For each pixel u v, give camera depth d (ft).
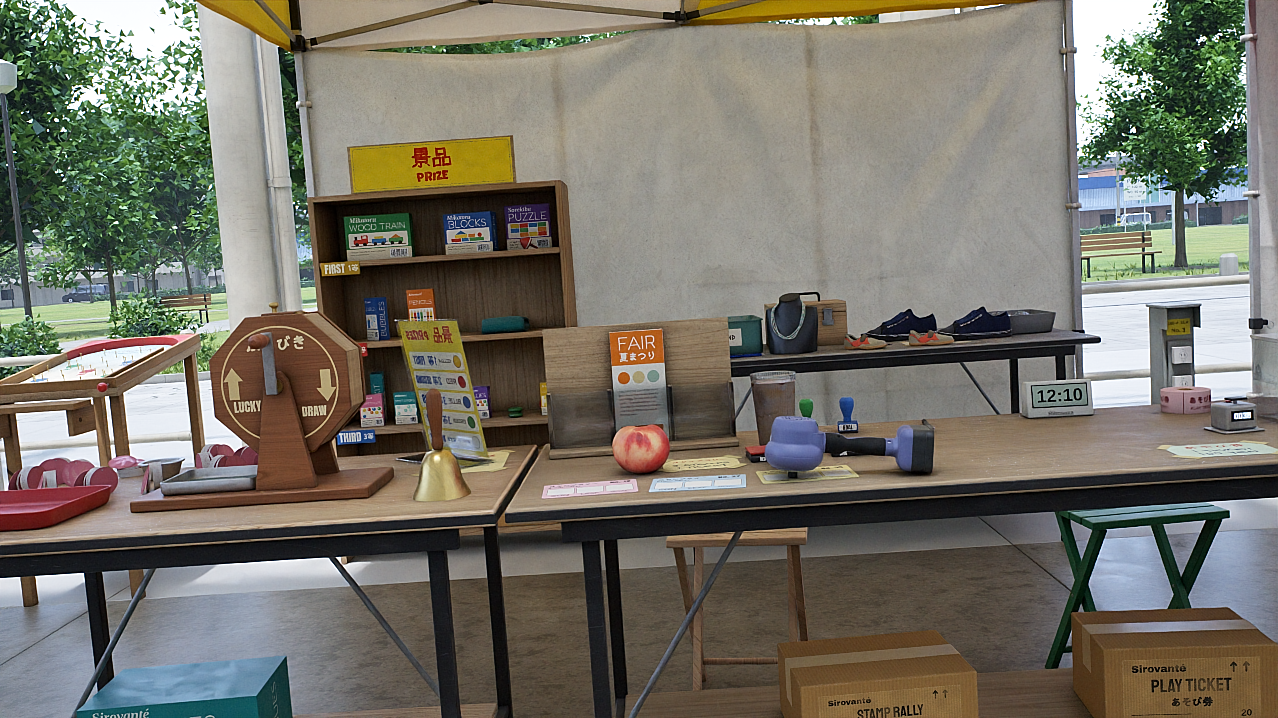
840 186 14.810
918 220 14.800
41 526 5.765
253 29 13.152
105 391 12.581
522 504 5.586
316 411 6.093
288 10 14.557
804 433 5.635
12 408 12.207
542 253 13.491
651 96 14.742
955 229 14.936
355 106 14.761
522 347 14.549
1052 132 14.610
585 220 14.875
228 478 6.439
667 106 14.735
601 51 14.628
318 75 14.722
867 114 14.691
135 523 5.762
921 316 14.948
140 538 5.530
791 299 12.744
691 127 14.728
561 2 14.573
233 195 16.663
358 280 14.493
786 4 14.537
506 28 14.610
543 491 5.854
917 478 5.568
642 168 14.787
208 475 6.508
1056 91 14.570
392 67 14.685
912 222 14.808
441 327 6.796
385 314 13.938
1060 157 14.648
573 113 14.785
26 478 6.782
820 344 13.497
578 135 14.741
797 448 5.621
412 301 13.856
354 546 5.565
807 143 14.747
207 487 6.091
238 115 16.586
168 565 5.585
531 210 14.027
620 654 7.391
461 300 14.501
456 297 14.498
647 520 5.535
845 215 14.850
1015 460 5.848
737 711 6.959
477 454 6.918
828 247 14.829
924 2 14.507
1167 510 8.155
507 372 14.581
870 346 12.572
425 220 14.410
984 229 14.839
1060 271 14.795
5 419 12.667
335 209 14.382
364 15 14.616
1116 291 16.981
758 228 14.886
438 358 6.921
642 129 14.759
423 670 6.585
